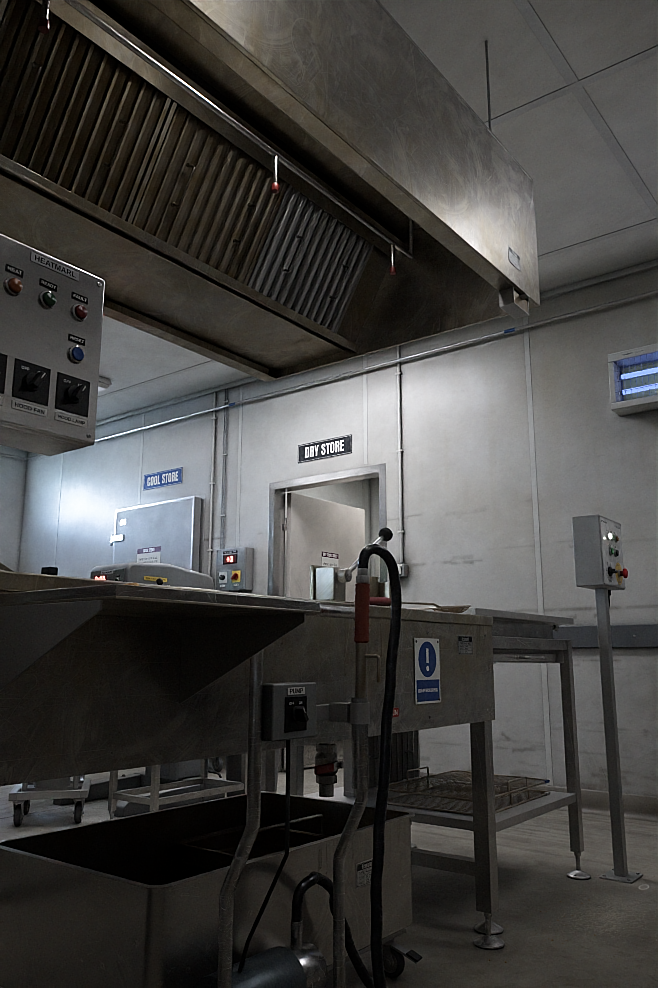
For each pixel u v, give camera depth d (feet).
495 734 14.987
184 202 7.770
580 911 8.354
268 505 19.589
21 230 7.474
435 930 7.758
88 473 24.511
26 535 26.089
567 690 10.067
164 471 22.249
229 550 19.704
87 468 24.588
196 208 7.877
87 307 4.385
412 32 9.245
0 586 3.825
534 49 9.499
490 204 8.016
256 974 4.734
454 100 7.623
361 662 5.110
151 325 9.350
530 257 8.736
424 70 7.174
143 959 4.674
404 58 6.884
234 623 4.469
